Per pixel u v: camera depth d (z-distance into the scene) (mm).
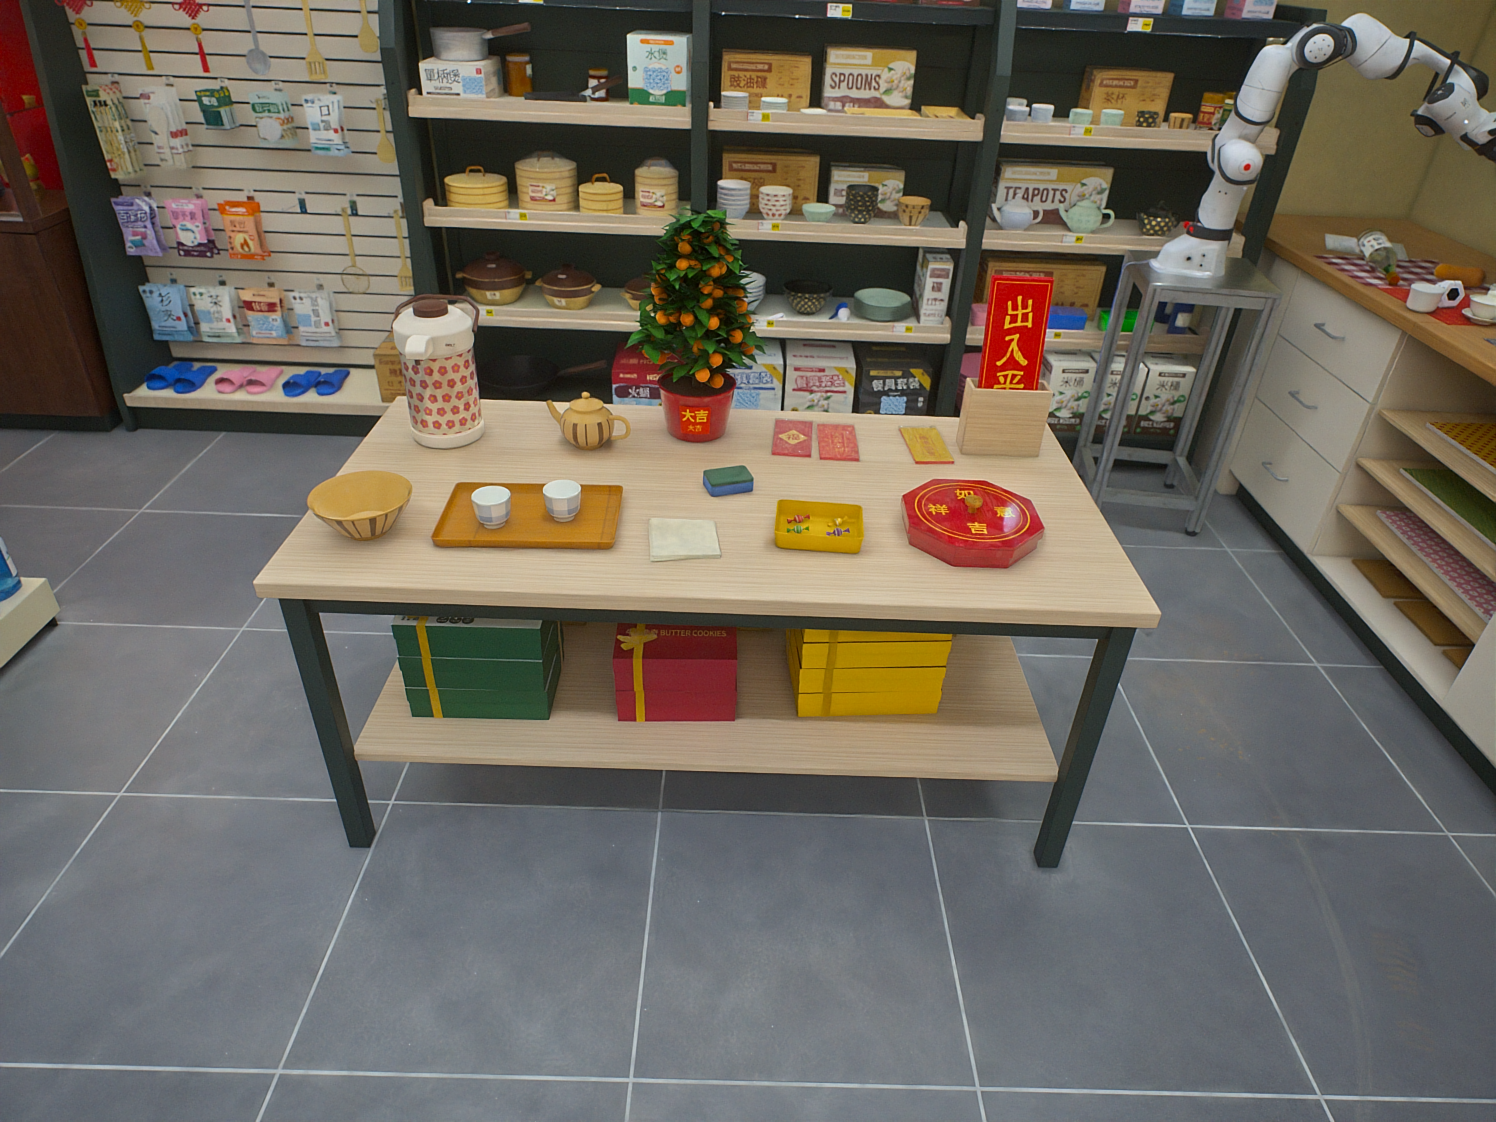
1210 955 1919
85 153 3323
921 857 2097
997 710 2141
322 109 3248
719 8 2927
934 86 3325
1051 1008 1809
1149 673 2667
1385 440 2804
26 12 3048
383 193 3524
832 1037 1744
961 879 2052
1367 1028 1801
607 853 2072
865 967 1866
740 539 1824
